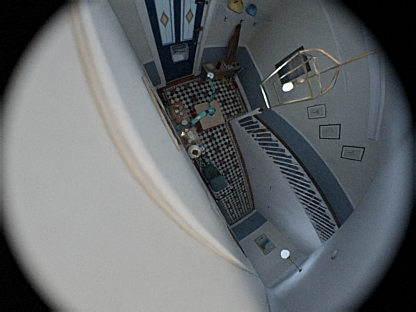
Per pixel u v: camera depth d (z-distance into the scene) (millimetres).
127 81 160
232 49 1159
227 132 2698
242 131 2344
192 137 1714
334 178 1034
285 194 1761
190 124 1417
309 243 1239
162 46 873
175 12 429
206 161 2751
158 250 56
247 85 2095
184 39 895
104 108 63
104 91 55
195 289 51
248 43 1184
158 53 974
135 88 214
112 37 107
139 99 219
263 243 2487
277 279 1285
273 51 958
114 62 106
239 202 3585
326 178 1210
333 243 472
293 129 1626
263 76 1523
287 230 2050
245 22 674
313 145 1313
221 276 109
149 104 350
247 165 3026
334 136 854
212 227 320
